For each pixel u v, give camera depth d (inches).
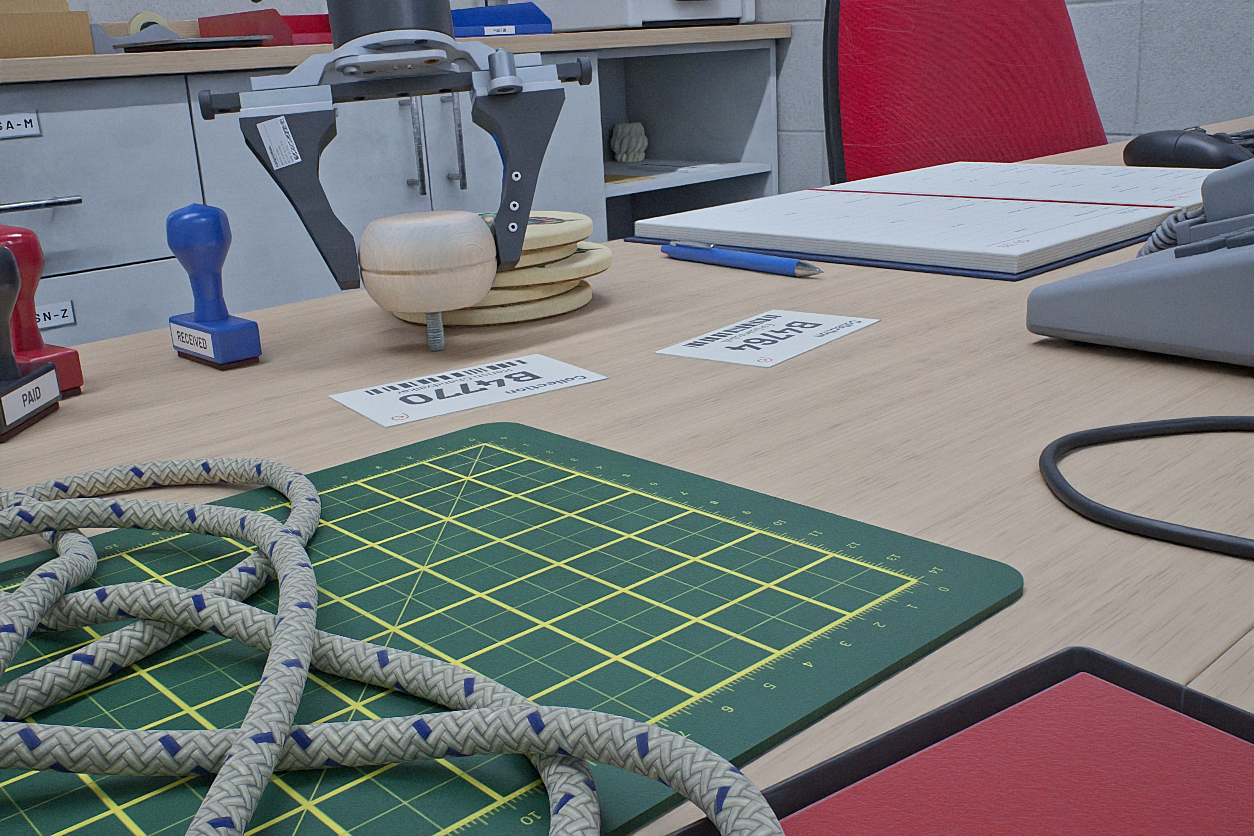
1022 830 7.54
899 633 11.08
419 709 10.25
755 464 16.00
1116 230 29.49
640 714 9.98
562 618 11.74
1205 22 80.57
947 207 33.95
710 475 15.69
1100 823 7.56
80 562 12.17
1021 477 15.01
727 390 19.46
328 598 12.48
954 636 11.16
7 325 19.26
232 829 7.88
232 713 10.36
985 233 29.35
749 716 9.86
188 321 23.14
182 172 71.44
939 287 26.28
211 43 73.11
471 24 98.86
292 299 77.58
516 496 15.04
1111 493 14.34
